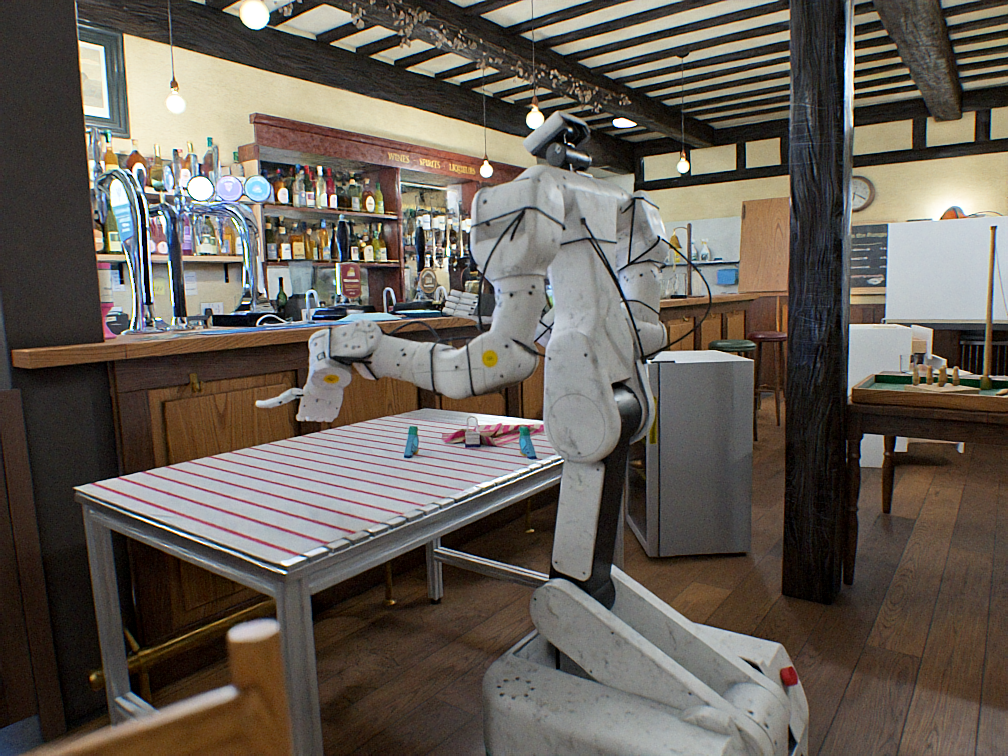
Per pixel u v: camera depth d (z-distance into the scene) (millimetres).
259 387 2302
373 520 1308
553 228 1177
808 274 2379
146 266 2311
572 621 1409
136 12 3740
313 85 4741
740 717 1252
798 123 2331
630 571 2838
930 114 6649
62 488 1854
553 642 1443
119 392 1929
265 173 4342
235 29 4229
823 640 2228
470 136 6105
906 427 2453
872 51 5362
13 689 1739
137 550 1989
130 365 1949
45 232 1788
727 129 7869
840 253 2312
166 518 1350
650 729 1231
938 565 2770
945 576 2664
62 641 1869
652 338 1487
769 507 3580
